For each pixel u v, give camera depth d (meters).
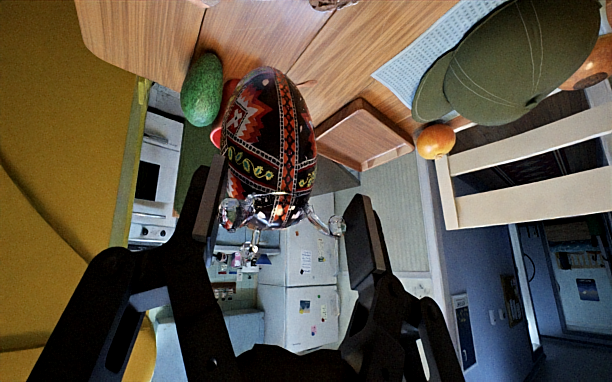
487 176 3.170
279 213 0.115
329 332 2.419
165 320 2.029
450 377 0.084
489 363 2.372
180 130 1.909
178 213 0.697
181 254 0.073
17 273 0.453
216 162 0.100
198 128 0.741
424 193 1.975
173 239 0.076
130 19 0.344
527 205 0.577
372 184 2.456
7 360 0.419
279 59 0.409
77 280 0.502
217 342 0.061
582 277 6.716
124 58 0.407
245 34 0.366
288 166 0.110
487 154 0.641
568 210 0.521
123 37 0.371
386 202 2.286
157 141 1.777
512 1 0.313
